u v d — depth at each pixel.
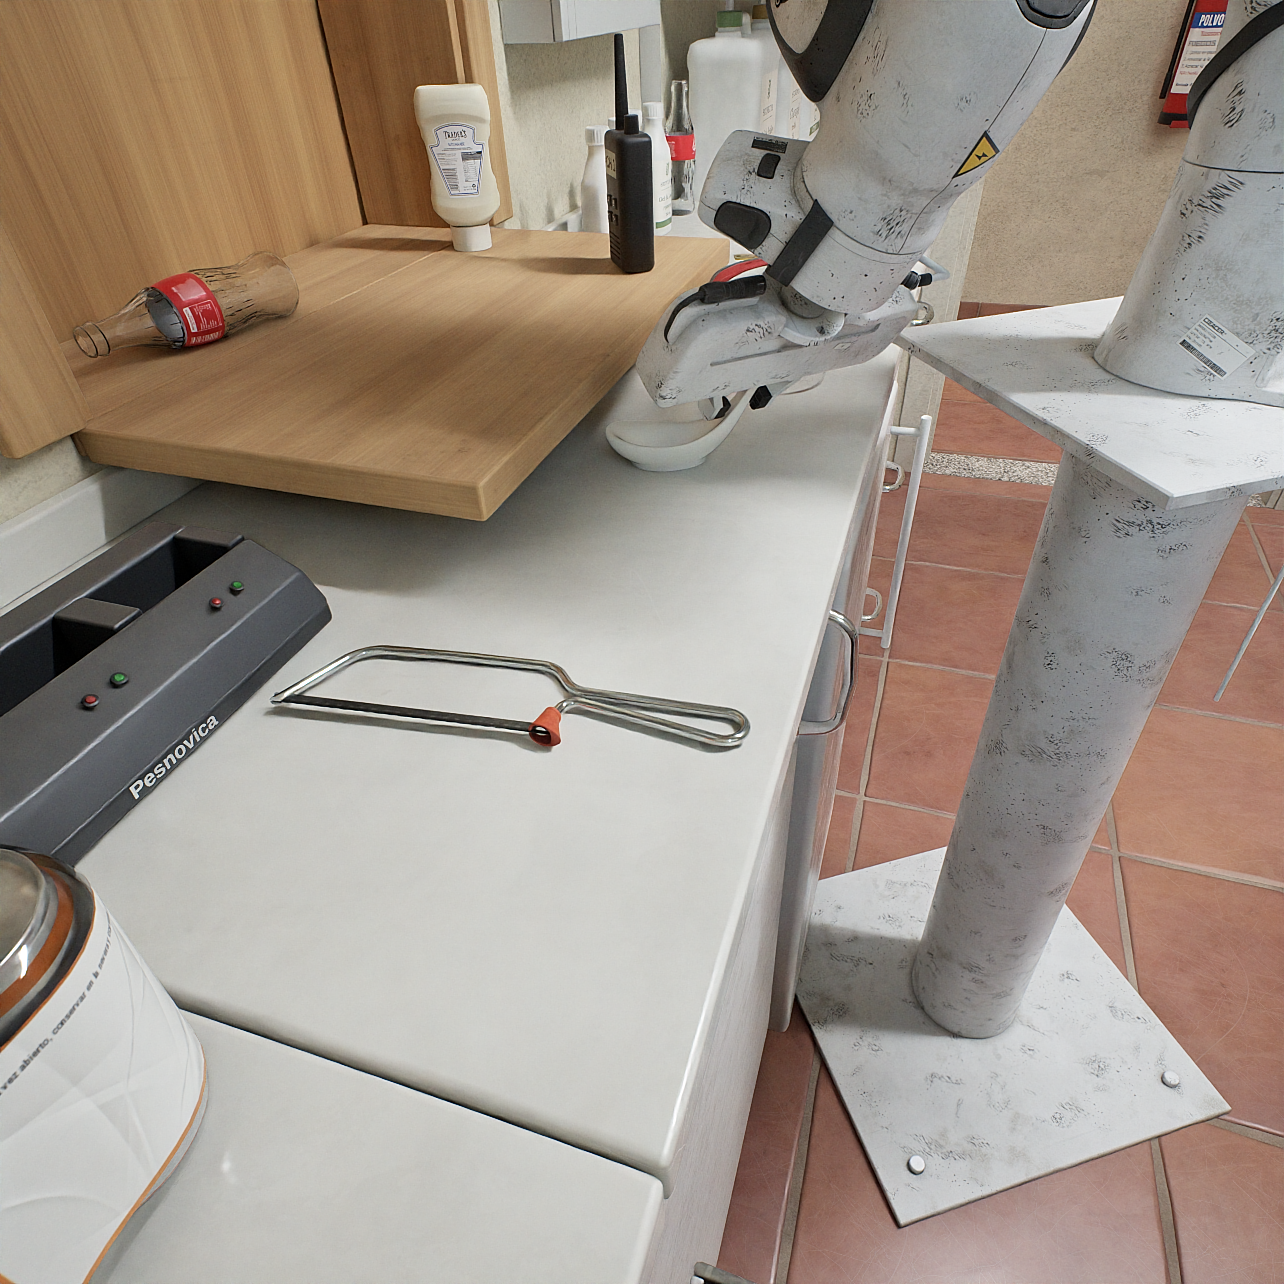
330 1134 0.280
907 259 0.473
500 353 0.662
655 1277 0.469
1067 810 0.899
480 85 0.847
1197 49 2.800
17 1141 0.207
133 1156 0.243
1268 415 0.600
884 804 1.545
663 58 1.469
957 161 0.414
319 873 0.362
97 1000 0.223
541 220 1.143
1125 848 1.454
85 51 0.697
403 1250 0.254
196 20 0.786
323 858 0.368
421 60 0.911
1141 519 0.693
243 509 0.623
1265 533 2.229
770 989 1.035
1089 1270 0.994
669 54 1.493
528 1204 0.262
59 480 0.566
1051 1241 1.016
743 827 0.374
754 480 0.635
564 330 0.701
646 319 0.718
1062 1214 1.037
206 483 0.658
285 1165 0.273
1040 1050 1.177
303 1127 0.282
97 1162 0.232
